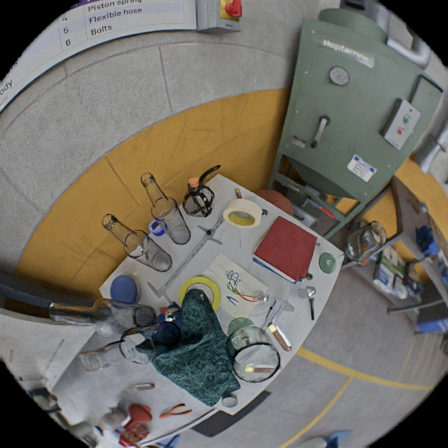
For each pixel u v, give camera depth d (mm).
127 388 224
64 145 142
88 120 158
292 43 357
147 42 119
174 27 113
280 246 416
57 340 129
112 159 259
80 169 201
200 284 394
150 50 141
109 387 199
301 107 582
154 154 352
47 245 177
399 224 527
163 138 342
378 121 348
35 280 144
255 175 1083
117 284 333
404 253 994
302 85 480
